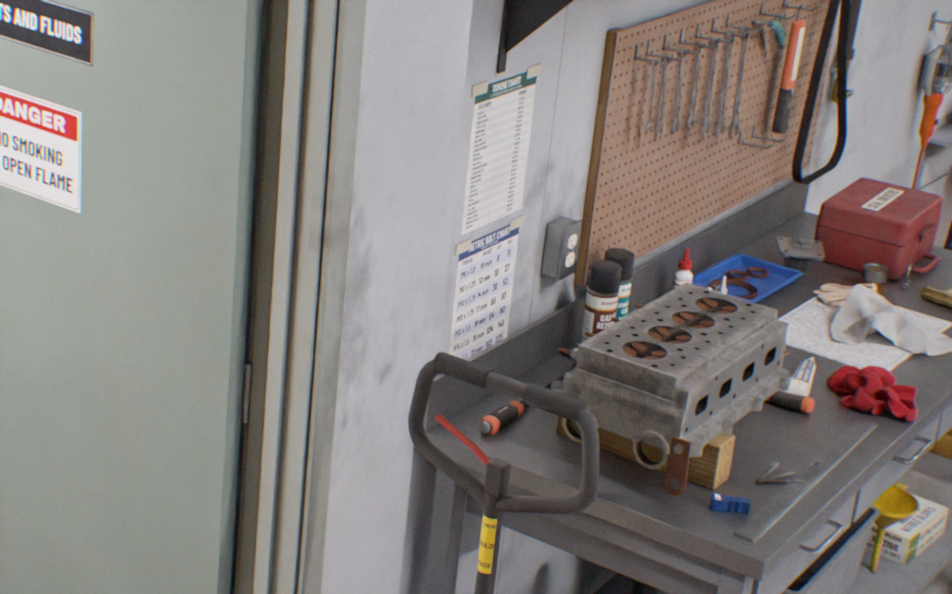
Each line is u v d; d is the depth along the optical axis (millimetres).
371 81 2926
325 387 3043
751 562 3064
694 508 3198
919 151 5595
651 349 3268
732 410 3317
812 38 4480
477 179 3311
